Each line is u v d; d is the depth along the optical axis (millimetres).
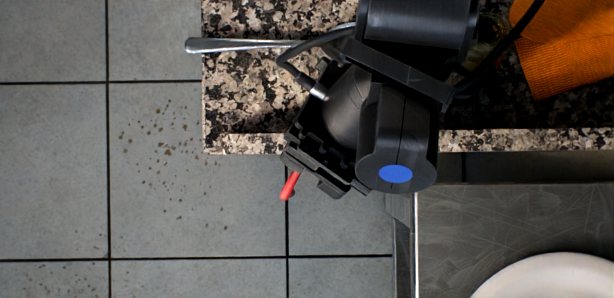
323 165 912
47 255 2015
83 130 2015
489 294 1118
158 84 2015
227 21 1195
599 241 1135
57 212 2015
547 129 1100
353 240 2015
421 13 788
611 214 1135
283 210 2015
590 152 2015
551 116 1195
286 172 2015
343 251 2015
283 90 1195
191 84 2015
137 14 2015
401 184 839
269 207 2015
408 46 833
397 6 787
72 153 2015
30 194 2015
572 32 1185
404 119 801
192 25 2015
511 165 2015
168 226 2015
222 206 2015
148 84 2015
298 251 2015
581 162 2015
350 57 816
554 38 1187
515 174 2015
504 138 1108
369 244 2015
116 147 2015
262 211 2015
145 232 2015
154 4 2015
